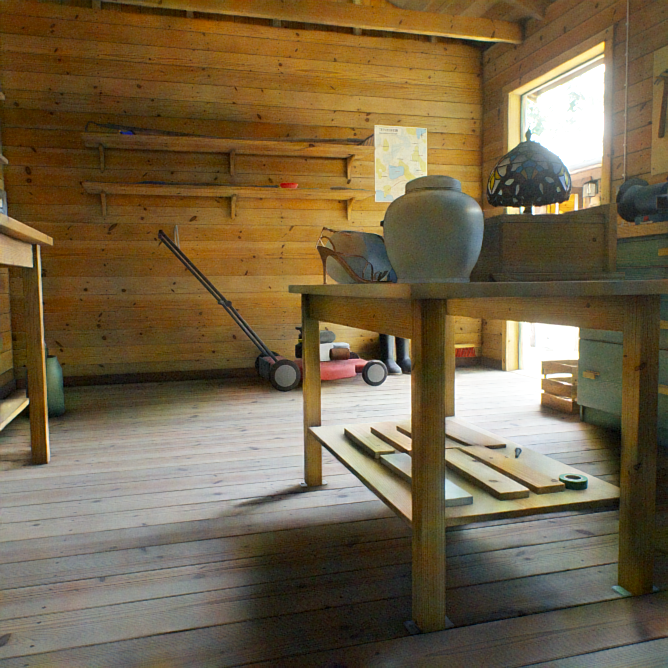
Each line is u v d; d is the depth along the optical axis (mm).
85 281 4248
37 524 1787
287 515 1832
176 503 1945
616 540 1626
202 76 4361
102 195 4118
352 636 1199
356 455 1723
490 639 1183
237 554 1571
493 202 1640
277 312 4619
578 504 1340
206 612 1295
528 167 1484
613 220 1320
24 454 2543
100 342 4301
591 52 3756
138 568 1500
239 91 4436
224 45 4387
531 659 1120
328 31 4662
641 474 1318
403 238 1247
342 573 1460
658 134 3171
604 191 3638
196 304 4458
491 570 1467
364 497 1978
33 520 1822
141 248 4331
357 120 4683
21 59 4051
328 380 4387
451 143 4901
